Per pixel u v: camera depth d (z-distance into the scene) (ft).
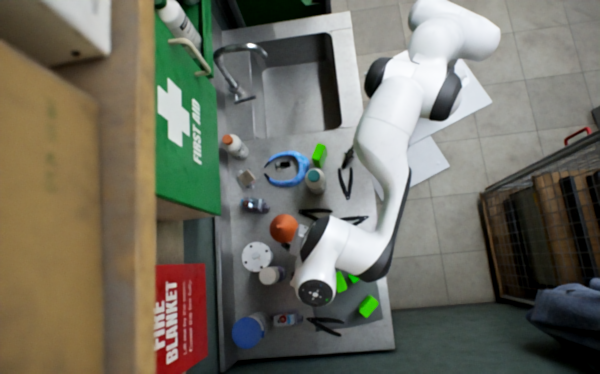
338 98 4.417
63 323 0.566
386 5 7.550
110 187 0.713
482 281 6.239
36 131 0.575
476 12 7.284
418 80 2.404
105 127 0.742
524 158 6.584
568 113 6.659
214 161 2.563
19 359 0.486
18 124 0.544
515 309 5.220
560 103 6.714
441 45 2.412
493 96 6.889
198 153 2.281
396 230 2.292
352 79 4.176
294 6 5.194
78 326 0.594
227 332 3.482
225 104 4.298
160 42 1.935
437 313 5.506
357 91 4.138
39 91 0.594
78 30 0.688
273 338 3.688
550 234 4.395
